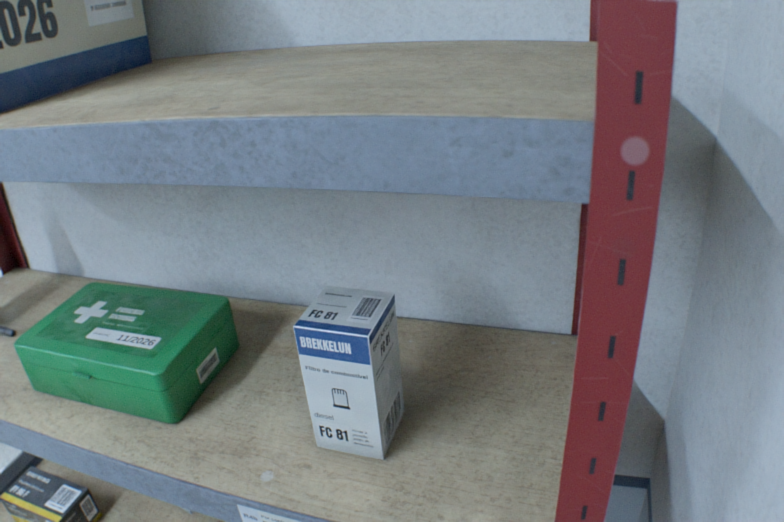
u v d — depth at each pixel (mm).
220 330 702
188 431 612
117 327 669
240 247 840
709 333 568
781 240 376
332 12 645
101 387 627
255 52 648
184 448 588
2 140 408
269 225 807
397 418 604
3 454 1149
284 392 668
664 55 255
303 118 327
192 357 645
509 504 507
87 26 565
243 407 646
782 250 372
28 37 493
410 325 779
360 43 636
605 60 265
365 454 569
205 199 819
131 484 583
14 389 682
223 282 882
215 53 689
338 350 515
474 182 315
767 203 411
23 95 497
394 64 475
